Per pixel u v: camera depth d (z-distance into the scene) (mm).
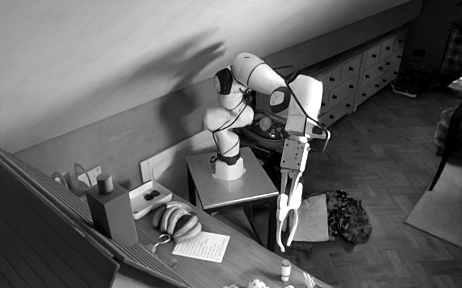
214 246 1531
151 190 1858
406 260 2423
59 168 1710
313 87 1087
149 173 2139
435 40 4991
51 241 655
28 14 595
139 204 1765
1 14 558
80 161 1782
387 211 2838
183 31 1096
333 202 2642
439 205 2885
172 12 904
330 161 3443
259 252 1507
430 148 3631
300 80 1105
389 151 3588
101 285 568
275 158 3074
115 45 924
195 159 2124
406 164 3392
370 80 4408
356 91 4211
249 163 2085
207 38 1317
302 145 1094
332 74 3558
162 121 2097
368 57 4105
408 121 4131
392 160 3451
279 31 1929
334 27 3086
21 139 1368
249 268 1437
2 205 767
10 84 828
